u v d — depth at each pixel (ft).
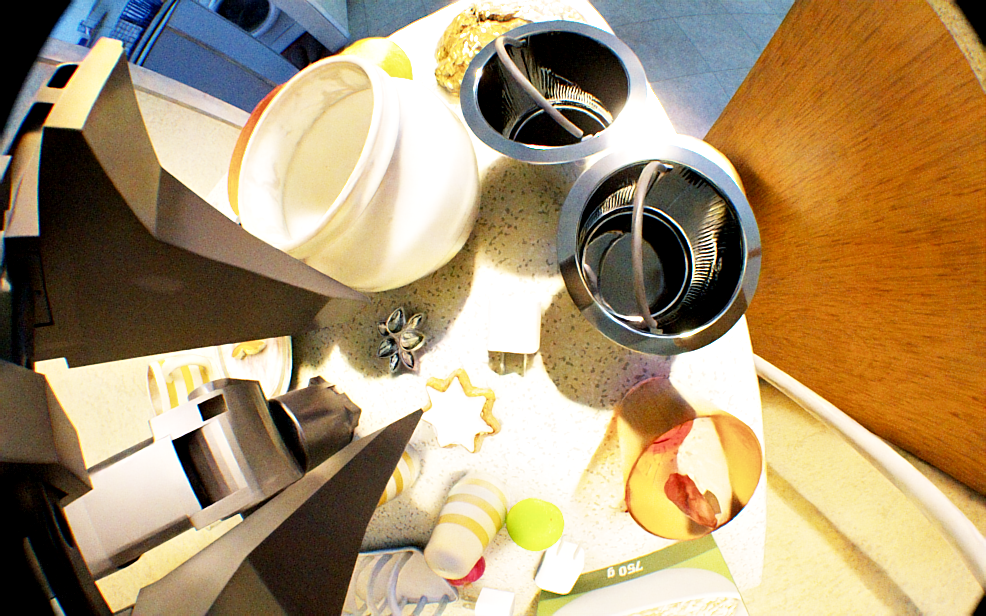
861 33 0.289
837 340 1.065
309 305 0.203
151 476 0.242
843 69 0.469
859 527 0.500
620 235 0.584
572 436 0.630
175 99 0.933
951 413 0.327
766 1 2.073
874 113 0.443
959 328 0.306
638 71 0.347
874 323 0.779
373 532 0.773
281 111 0.338
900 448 0.608
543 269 0.624
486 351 0.659
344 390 0.750
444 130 0.375
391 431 0.197
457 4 0.624
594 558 0.634
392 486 0.589
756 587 0.590
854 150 0.624
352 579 0.650
